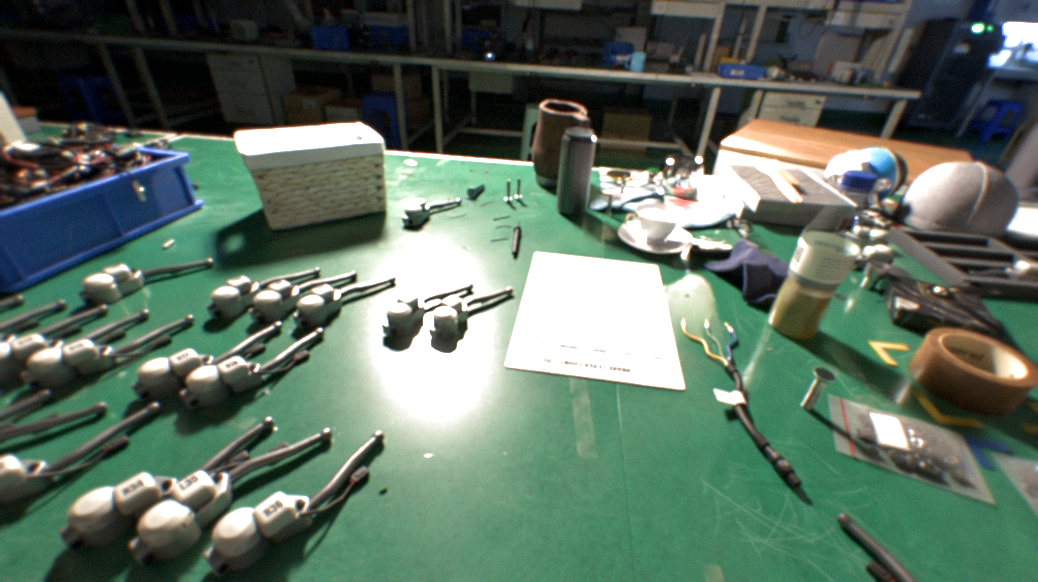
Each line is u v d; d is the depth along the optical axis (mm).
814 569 358
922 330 645
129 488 349
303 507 358
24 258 616
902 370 571
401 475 409
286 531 351
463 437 448
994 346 546
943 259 800
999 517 405
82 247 684
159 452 416
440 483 404
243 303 603
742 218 965
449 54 3606
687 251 827
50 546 343
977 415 511
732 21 5955
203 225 814
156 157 830
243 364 472
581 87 6569
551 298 667
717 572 352
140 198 742
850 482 427
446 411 475
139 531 327
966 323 619
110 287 599
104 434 414
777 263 731
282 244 768
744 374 549
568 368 539
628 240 829
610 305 659
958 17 5555
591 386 518
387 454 427
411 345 563
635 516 387
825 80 3225
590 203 988
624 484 413
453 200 978
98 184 687
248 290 610
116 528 346
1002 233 926
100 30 3441
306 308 568
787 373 555
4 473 356
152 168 765
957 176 908
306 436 439
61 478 390
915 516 401
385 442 438
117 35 3513
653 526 381
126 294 623
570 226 894
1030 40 5750
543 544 363
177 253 724
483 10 5979
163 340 537
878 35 3521
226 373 460
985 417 509
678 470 429
